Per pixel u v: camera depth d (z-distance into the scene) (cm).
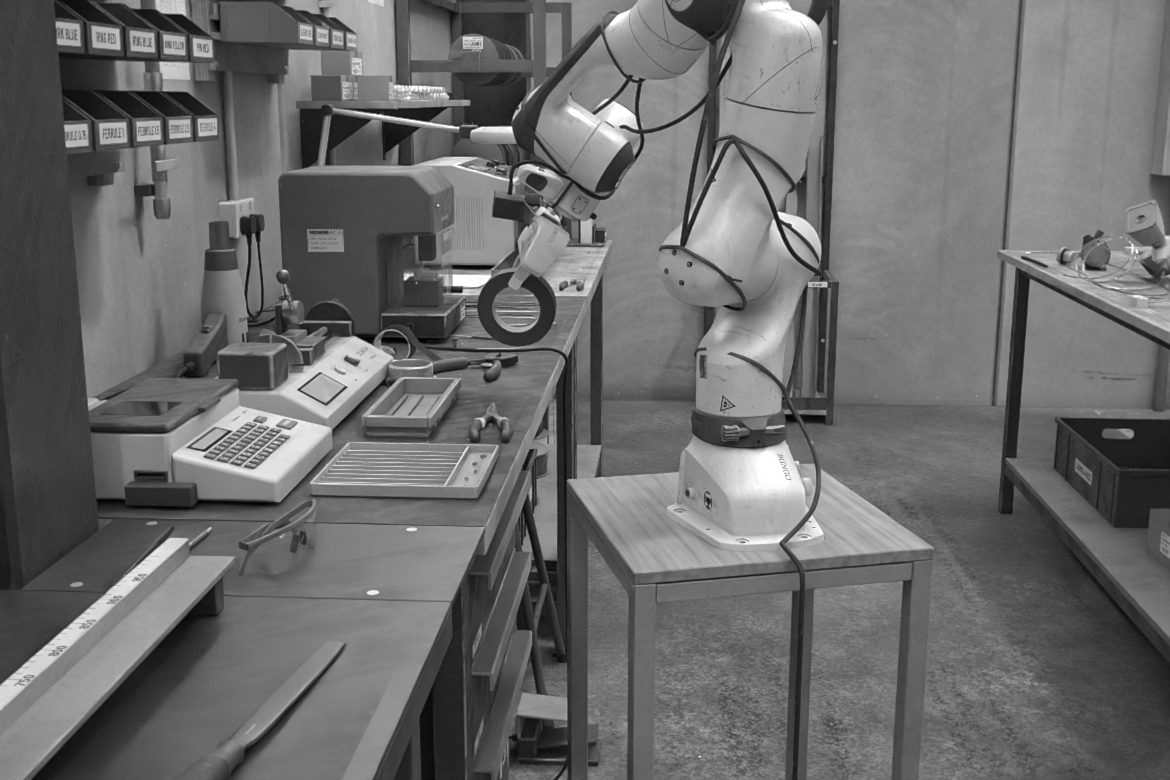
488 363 224.6
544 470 403.9
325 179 242.3
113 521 144.4
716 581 148.9
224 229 228.3
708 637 331.6
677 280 152.3
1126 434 531.6
